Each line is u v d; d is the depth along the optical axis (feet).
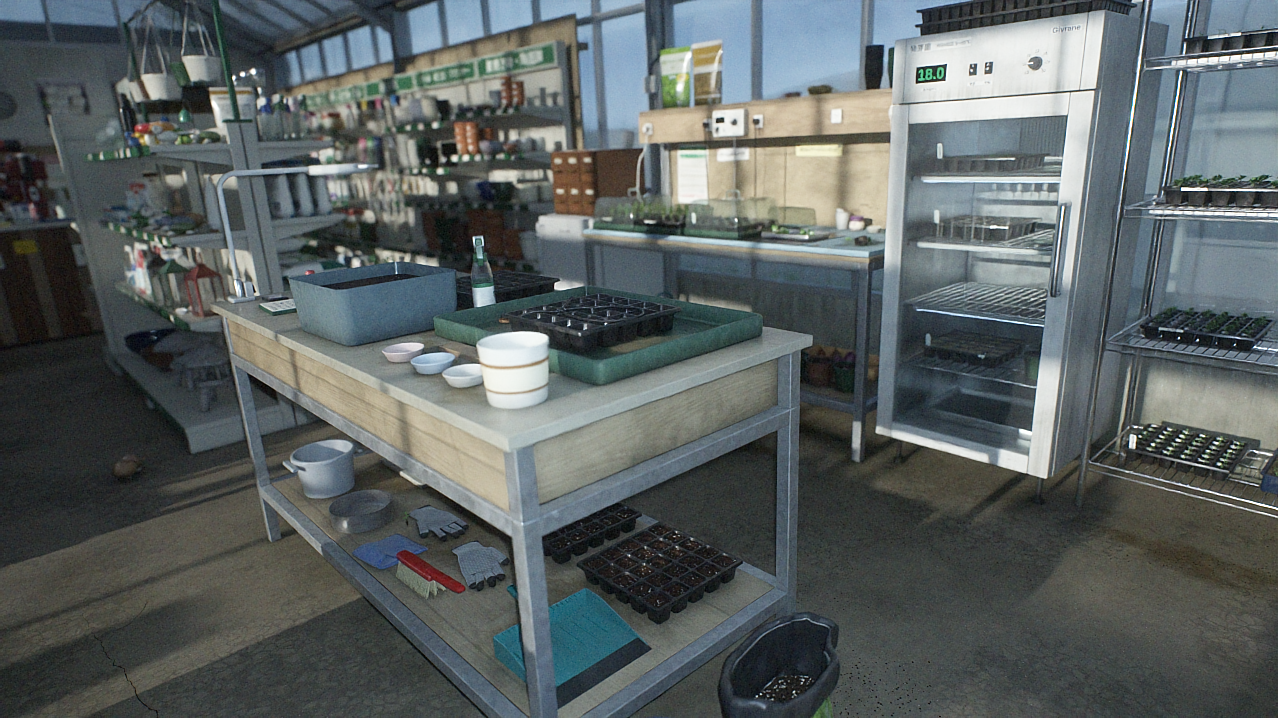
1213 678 5.460
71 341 18.021
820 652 4.798
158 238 10.456
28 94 22.414
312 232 26.323
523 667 4.780
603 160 12.730
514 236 15.630
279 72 26.582
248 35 25.777
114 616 6.861
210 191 10.279
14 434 11.780
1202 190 6.814
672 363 4.593
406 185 19.304
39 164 20.364
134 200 12.300
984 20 7.410
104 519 8.773
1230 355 7.042
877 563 7.121
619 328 5.038
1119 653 5.763
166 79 12.556
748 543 7.581
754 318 5.057
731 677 4.420
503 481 3.865
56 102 22.868
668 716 5.347
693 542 6.084
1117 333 7.696
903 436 8.834
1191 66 6.770
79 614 6.918
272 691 5.793
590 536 6.226
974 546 7.330
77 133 13.878
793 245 9.363
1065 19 6.661
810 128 10.282
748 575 5.855
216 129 11.478
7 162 19.923
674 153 13.117
